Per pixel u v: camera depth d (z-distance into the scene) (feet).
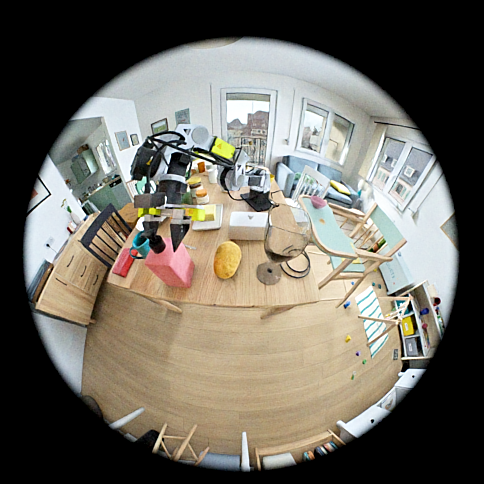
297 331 2.754
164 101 2.320
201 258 1.233
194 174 2.941
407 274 1.946
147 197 0.432
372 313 2.581
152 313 2.897
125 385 1.102
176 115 3.388
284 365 2.188
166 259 0.720
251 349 2.525
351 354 1.943
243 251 1.292
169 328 2.711
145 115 2.658
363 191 5.057
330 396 1.221
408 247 2.186
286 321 2.955
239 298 1.001
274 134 4.866
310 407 1.148
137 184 2.121
